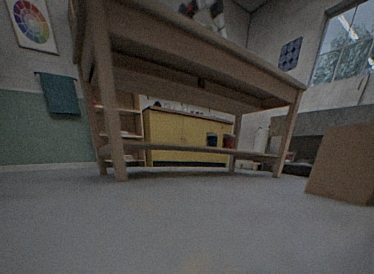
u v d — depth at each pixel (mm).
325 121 2122
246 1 2575
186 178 1323
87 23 768
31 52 1840
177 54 890
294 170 3191
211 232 369
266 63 1147
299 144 2960
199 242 324
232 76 1111
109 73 777
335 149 819
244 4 2633
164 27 798
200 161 3396
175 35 838
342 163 810
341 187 843
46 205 557
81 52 1029
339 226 462
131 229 371
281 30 2548
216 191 831
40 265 245
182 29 838
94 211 490
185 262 263
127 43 954
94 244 307
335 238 380
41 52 1882
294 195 888
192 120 2861
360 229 452
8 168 2270
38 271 232
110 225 391
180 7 988
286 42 2556
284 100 1468
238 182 1242
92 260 261
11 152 2208
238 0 2567
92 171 2036
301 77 2573
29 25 1721
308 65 2444
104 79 780
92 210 500
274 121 2661
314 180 954
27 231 357
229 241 334
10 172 2304
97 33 682
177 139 2907
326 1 2031
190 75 1290
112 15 686
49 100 2095
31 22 1716
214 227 395
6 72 1819
